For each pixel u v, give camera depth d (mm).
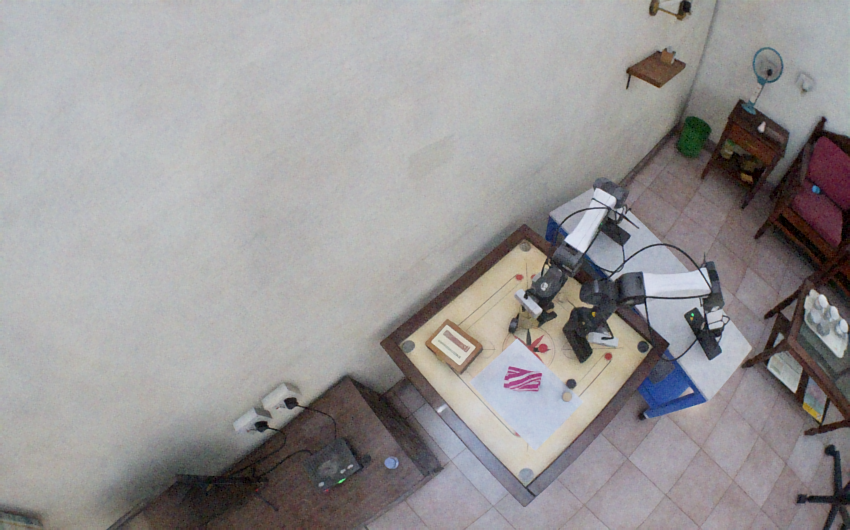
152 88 301
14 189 200
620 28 891
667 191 2038
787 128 1453
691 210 1929
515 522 1238
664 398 1218
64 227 293
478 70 671
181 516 679
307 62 437
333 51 451
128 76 265
